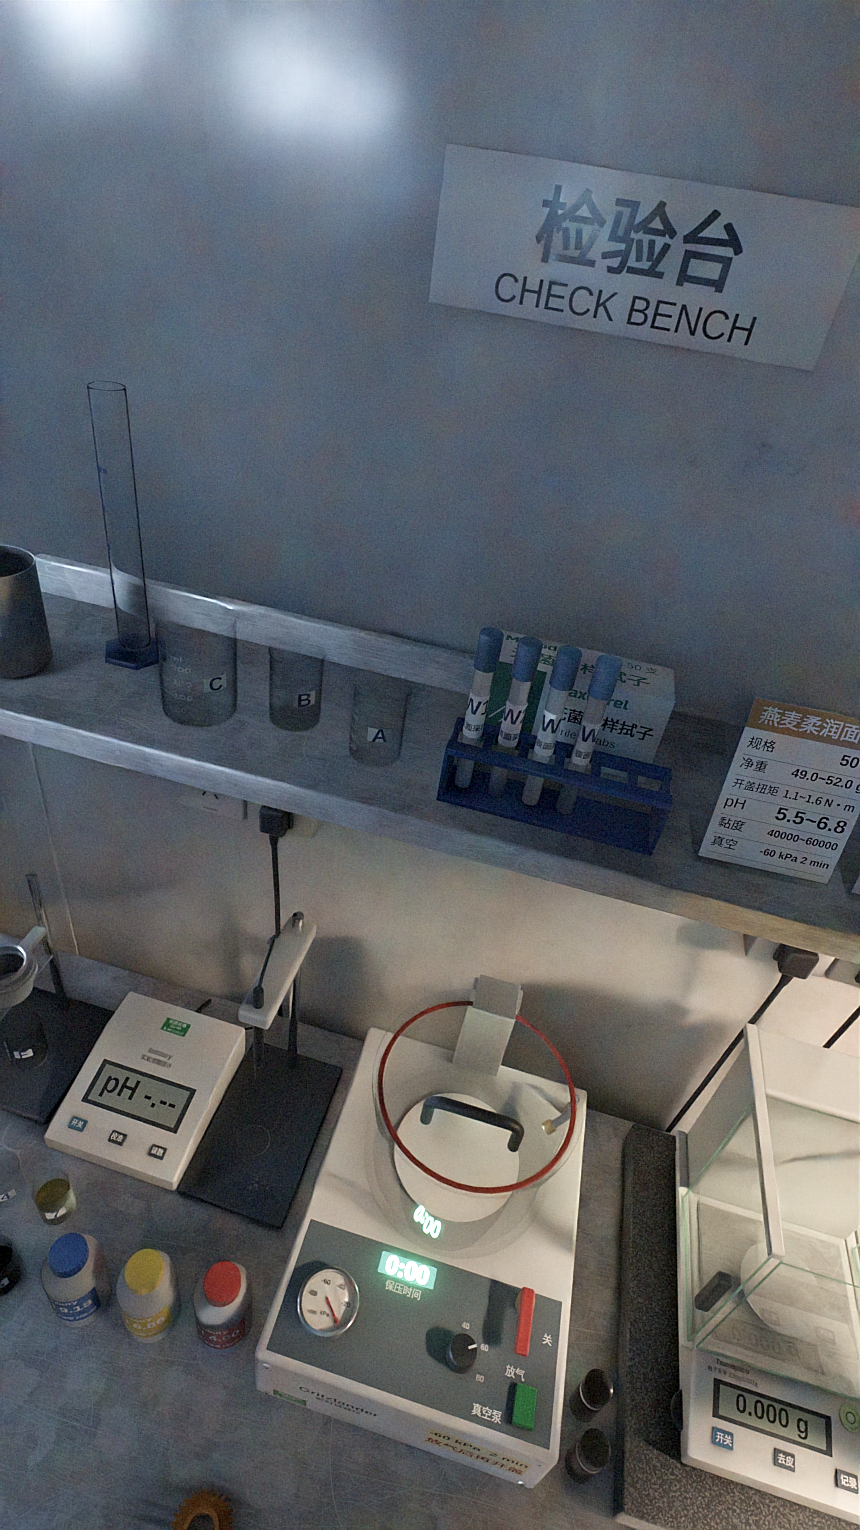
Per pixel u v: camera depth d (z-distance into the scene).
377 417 0.675
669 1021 1.023
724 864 0.637
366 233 0.599
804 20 0.480
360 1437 0.794
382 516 0.725
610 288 0.578
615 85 0.517
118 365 0.704
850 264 0.537
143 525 0.792
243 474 0.735
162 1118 0.980
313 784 0.650
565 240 0.568
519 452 0.664
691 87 0.509
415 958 1.074
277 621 0.800
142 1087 1.002
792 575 0.667
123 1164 0.945
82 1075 1.008
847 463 0.610
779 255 0.544
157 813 1.034
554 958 1.007
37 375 0.728
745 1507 0.756
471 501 0.697
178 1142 0.965
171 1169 0.945
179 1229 0.924
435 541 0.727
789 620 0.690
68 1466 0.749
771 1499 0.763
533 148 0.546
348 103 0.557
